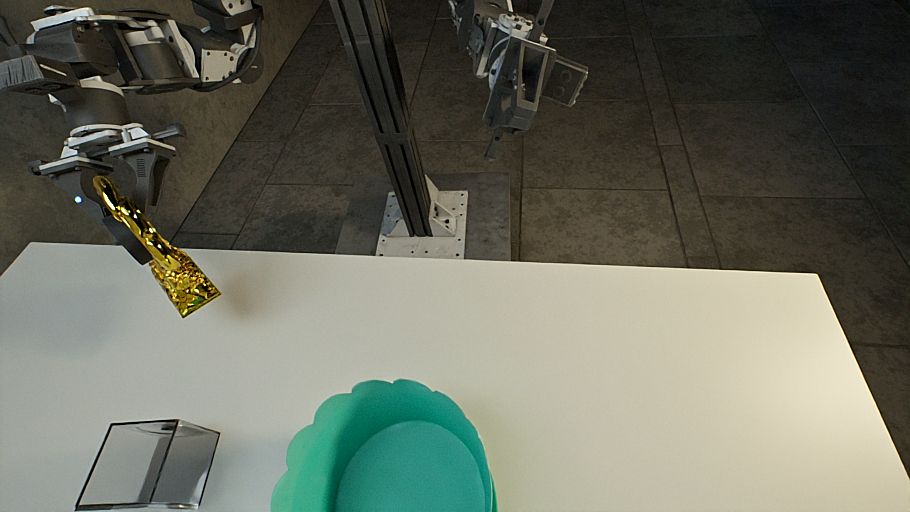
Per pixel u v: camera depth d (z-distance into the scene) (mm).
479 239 995
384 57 616
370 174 1848
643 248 1483
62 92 418
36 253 684
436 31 2533
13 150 1184
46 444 497
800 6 2299
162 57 512
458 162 1838
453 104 2088
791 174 1614
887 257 1370
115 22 492
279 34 2439
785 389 452
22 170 1207
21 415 521
